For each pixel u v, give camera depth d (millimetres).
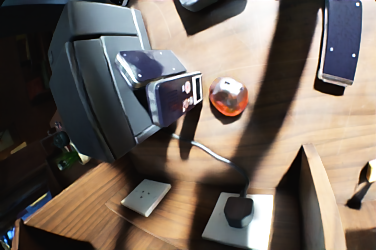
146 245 210
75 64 104
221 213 184
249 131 186
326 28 87
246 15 127
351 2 59
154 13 171
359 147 115
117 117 146
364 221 100
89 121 120
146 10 174
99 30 122
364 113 100
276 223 146
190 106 161
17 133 1463
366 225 93
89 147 151
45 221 158
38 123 1844
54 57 139
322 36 99
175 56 178
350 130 117
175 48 183
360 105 101
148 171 352
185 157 263
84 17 104
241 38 142
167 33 178
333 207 69
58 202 192
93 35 119
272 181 199
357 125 110
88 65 116
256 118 174
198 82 172
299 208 150
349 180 133
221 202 204
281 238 124
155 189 281
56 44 123
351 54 81
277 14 112
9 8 65
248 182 211
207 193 245
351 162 126
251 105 170
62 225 184
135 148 334
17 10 79
